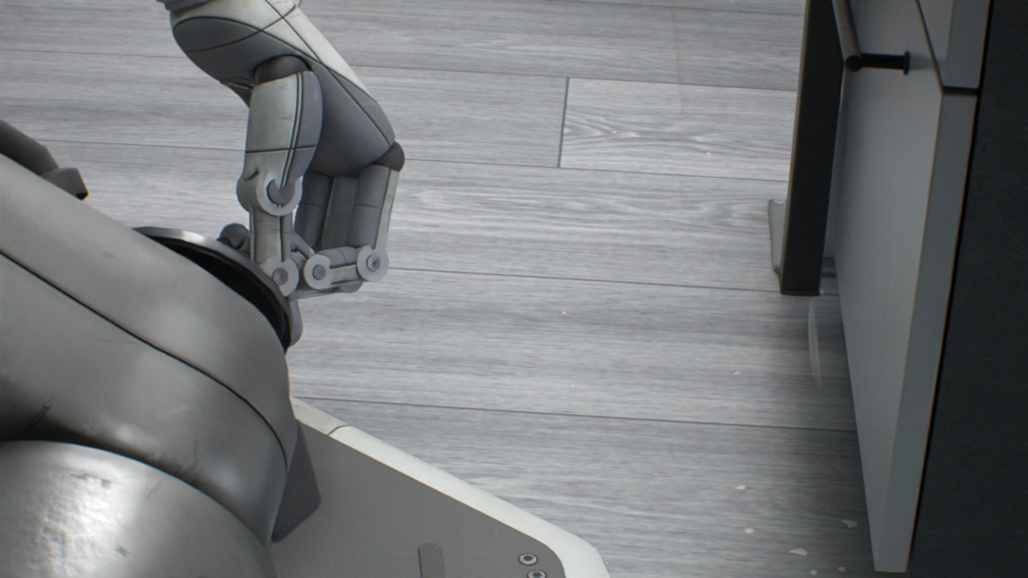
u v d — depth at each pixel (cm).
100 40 201.6
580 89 194.3
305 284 93.6
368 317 157.1
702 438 144.2
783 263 160.9
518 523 90.7
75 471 38.6
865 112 141.6
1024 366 115.5
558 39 204.6
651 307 159.7
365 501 91.6
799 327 157.7
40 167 43.1
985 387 116.4
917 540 121.6
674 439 144.0
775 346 155.2
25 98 189.5
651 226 171.1
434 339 154.6
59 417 39.5
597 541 133.5
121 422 39.9
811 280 161.3
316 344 153.5
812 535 134.7
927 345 115.4
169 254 43.0
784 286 161.7
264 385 42.6
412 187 175.9
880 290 128.7
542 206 173.6
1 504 38.2
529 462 141.1
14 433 40.0
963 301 113.9
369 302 159.0
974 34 106.5
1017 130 108.8
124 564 37.6
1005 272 112.8
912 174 117.6
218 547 39.3
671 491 138.6
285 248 92.7
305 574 86.9
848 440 144.5
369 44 202.1
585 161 181.2
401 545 88.9
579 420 145.8
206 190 174.4
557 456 141.8
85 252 41.1
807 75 153.2
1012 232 111.7
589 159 181.5
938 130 109.3
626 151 183.2
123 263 41.6
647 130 187.0
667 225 171.4
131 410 40.1
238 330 42.8
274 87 91.9
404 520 90.5
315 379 149.3
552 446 142.8
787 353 154.4
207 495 40.6
